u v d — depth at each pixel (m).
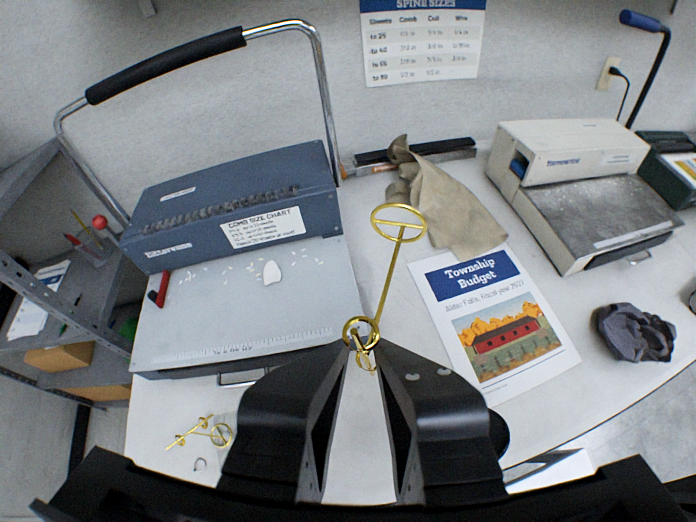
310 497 0.065
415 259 0.513
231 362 0.385
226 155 0.672
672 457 0.682
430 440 0.060
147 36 0.407
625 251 0.401
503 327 0.407
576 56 0.526
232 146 0.655
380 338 0.130
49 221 0.677
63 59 0.377
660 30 0.281
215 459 0.346
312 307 0.409
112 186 0.656
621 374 0.317
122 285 0.996
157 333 0.414
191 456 0.350
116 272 0.672
